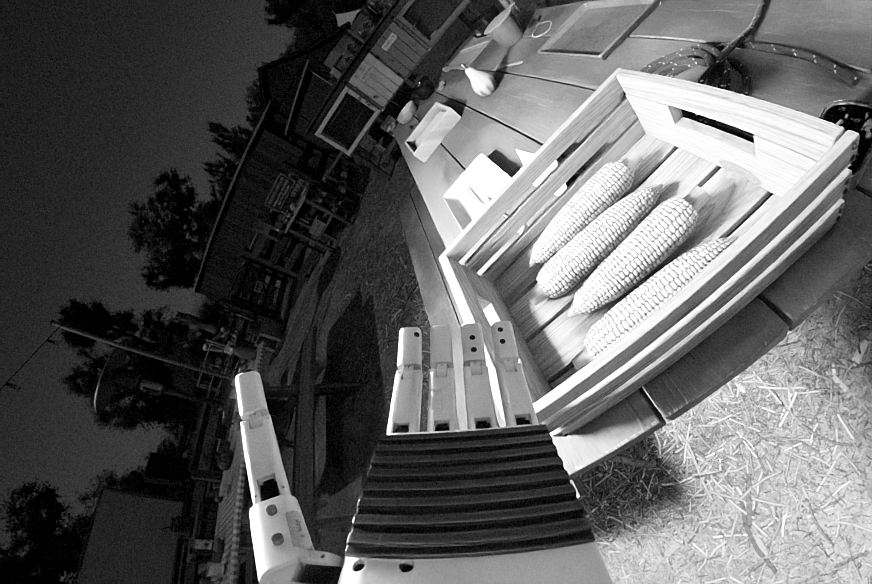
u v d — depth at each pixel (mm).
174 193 28897
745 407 685
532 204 421
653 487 789
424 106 1312
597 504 888
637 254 296
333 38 12446
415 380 173
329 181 5065
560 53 603
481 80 784
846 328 545
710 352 256
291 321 5238
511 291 473
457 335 1034
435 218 778
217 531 1664
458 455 112
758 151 212
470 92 959
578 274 361
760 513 562
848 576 365
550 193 415
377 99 3121
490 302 430
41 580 10970
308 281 5287
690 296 191
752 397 682
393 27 2636
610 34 517
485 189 652
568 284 369
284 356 4764
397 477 104
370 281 2998
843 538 406
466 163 769
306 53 12561
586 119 348
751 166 236
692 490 708
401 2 2493
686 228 272
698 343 256
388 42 2730
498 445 117
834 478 469
